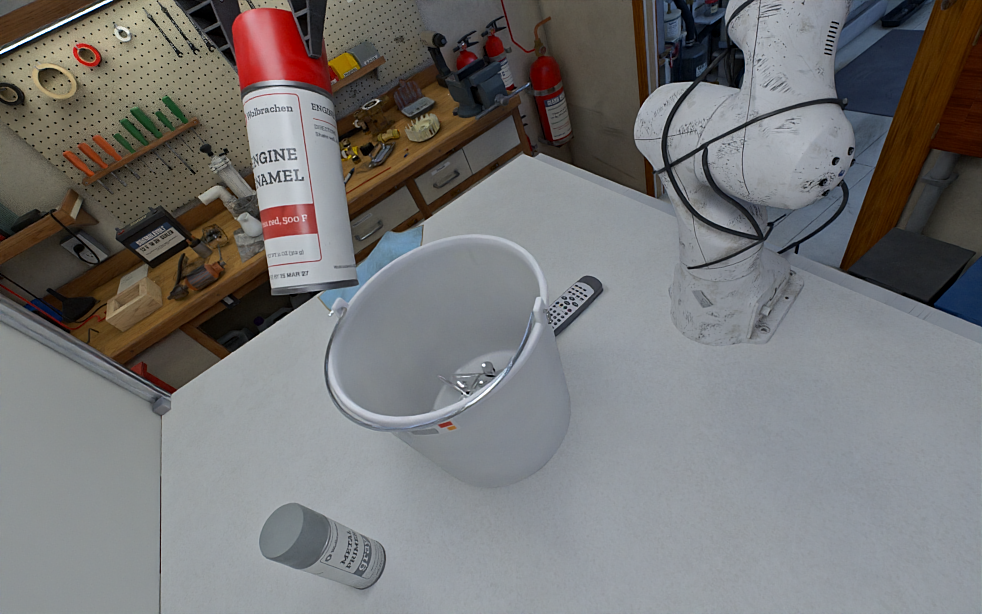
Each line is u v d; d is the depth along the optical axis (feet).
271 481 2.681
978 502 1.578
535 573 1.889
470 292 2.396
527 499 2.107
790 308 2.316
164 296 4.805
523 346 1.529
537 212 3.619
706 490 1.885
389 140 5.673
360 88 6.105
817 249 5.900
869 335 2.091
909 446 1.754
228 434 3.077
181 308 4.495
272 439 2.909
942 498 1.617
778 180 1.417
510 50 6.800
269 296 6.913
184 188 5.563
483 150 5.582
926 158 4.063
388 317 2.264
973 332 1.961
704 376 2.224
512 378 1.569
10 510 2.030
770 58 1.376
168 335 4.611
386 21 5.871
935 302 3.725
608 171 8.250
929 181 4.004
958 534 1.540
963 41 3.375
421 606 1.949
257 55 0.973
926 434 1.761
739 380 2.152
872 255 4.203
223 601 2.269
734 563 1.690
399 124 5.937
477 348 2.712
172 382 4.881
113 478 2.662
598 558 1.849
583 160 8.707
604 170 8.335
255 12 0.967
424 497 2.286
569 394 2.407
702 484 1.905
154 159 5.254
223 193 5.400
